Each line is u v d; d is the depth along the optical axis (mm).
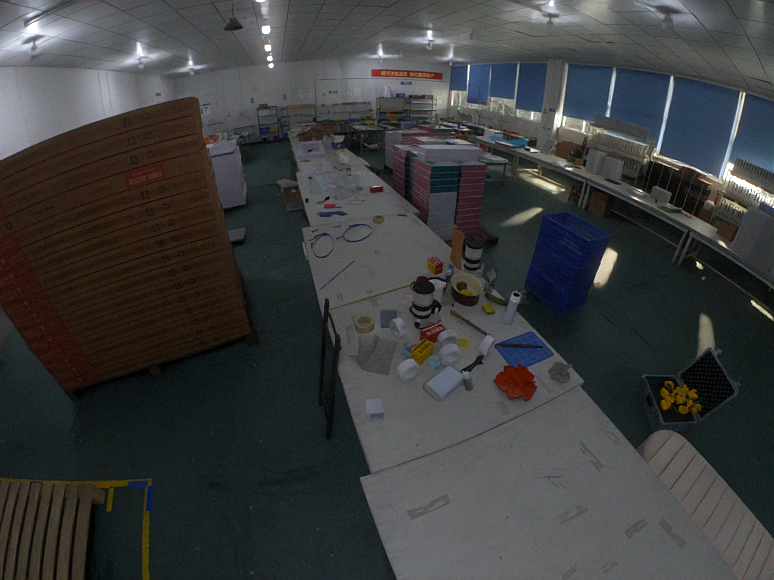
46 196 1110
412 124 13043
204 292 2065
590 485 939
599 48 4894
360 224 2957
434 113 14706
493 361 1550
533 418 1247
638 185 6610
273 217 4975
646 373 2216
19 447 1161
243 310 2325
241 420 1909
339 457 1749
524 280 3482
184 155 1551
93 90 4192
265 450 1740
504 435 1185
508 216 5169
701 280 3569
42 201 1103
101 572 771
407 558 775
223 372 2257
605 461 1017
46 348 1427
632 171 6290
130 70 5490
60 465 1223
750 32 1361
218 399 2033
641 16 2489
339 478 1627
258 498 1458
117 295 1672
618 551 683
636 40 3530
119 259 1590
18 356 1914
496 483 1004
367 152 9714
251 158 9642
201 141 1783
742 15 1188
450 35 6467
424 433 1209
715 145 4248
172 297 1934
